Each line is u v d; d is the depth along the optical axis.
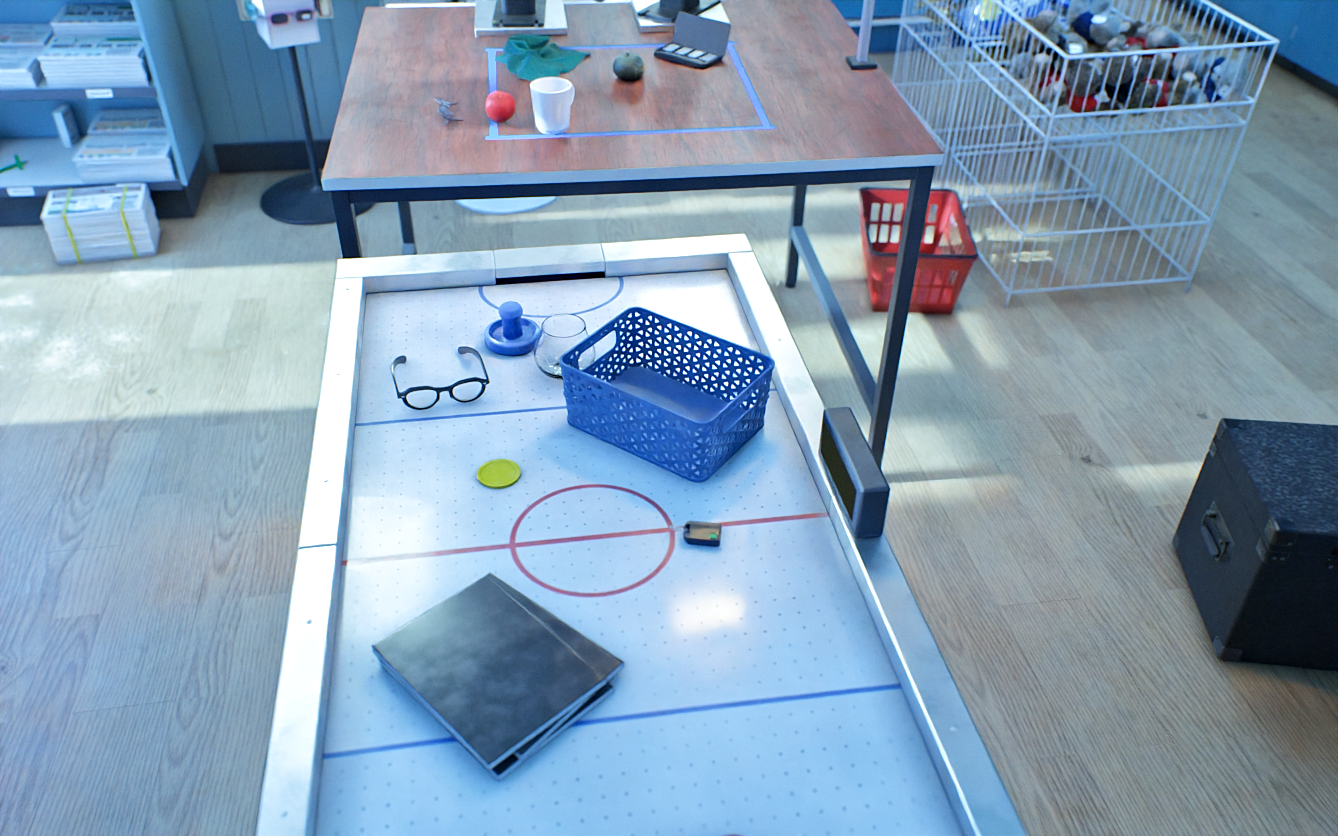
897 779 1.234
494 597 1.403
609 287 2.058
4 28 3.720
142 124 3.860
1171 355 3.259
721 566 1.488
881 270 3.324
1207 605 2.427
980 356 3.250
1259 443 2.354
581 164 2.219
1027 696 2.284
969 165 4.266
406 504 1.581
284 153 4.142
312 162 3.915
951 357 3.246
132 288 3.509
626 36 2.802
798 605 1.434
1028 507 2.735
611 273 2.083
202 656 2.351
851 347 2.893
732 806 1.205
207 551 2.595
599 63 2.655
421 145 2.280
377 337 1.919
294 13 3.542
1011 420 3.010
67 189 3.707
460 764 1.244
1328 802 2.112
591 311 1.992
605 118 2.400
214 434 2.937
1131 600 2.497
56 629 2.410
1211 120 4.589
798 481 1.627
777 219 3.919
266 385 3.111
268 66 3.960
